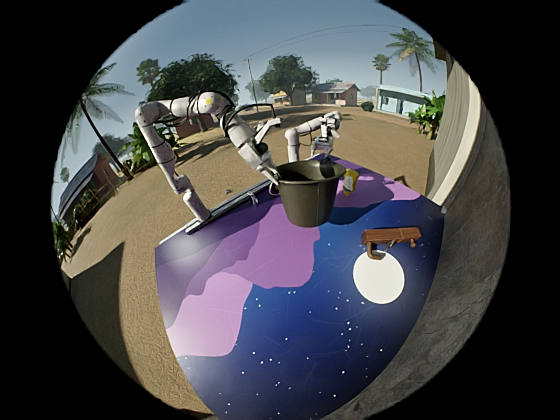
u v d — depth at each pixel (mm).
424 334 192
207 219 839
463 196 397
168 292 519
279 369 287
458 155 545
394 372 148
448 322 131
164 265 641
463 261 228
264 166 415
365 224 691
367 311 392
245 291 527
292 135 940
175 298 498
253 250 677
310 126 944
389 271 483
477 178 264
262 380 253
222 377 251
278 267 596
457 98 584
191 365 269
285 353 332
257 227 785
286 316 438
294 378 255
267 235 735
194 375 234
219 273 598
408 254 510
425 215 641
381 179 964
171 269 621
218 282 564
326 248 631
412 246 507
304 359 308
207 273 600
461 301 134
